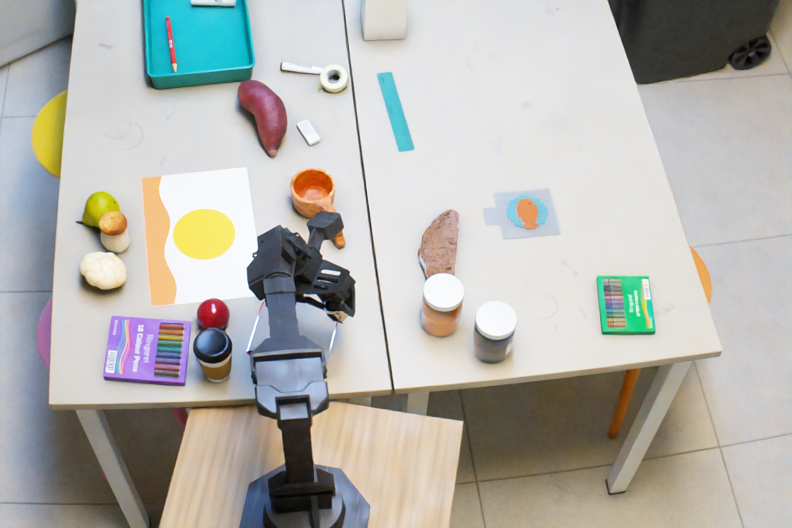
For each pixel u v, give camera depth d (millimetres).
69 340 1899
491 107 2411
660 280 2137
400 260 2114
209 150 2249
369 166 2266
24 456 2427
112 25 2463
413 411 2056
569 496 2537
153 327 1929
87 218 2053
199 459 1806
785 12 3830
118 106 2301
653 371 2807
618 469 2466
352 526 1745
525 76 2484
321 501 1668
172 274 2029
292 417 1449
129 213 2115
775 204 3234
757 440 2682
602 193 2276
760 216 3198
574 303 2083
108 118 2275
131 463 2464
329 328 1991
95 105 2295
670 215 2251
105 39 2430
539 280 2113
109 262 1965
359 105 2377
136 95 2328
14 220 2911
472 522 2467
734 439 2679
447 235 2150
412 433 1894
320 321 2000
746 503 2551
